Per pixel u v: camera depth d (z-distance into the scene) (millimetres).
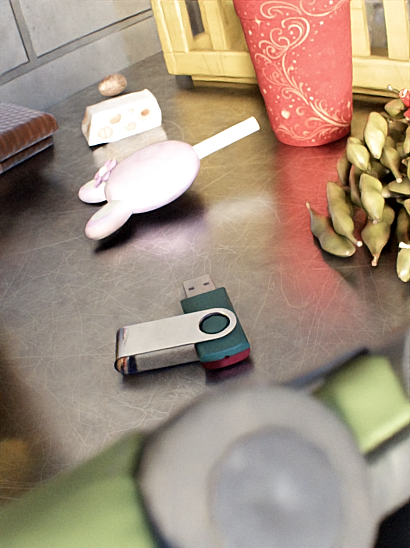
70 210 332
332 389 63
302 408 51
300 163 319
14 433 200
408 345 63
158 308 242
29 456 190
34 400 212
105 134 400
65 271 280
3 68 493
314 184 298
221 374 204
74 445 191
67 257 291
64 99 526
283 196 294
